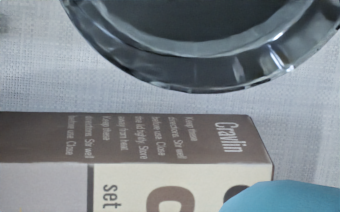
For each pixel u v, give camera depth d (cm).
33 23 28.6
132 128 28.6
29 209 26.1
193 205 26.6
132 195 26.3
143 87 29.9
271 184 7.3
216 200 26.7
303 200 6.9
